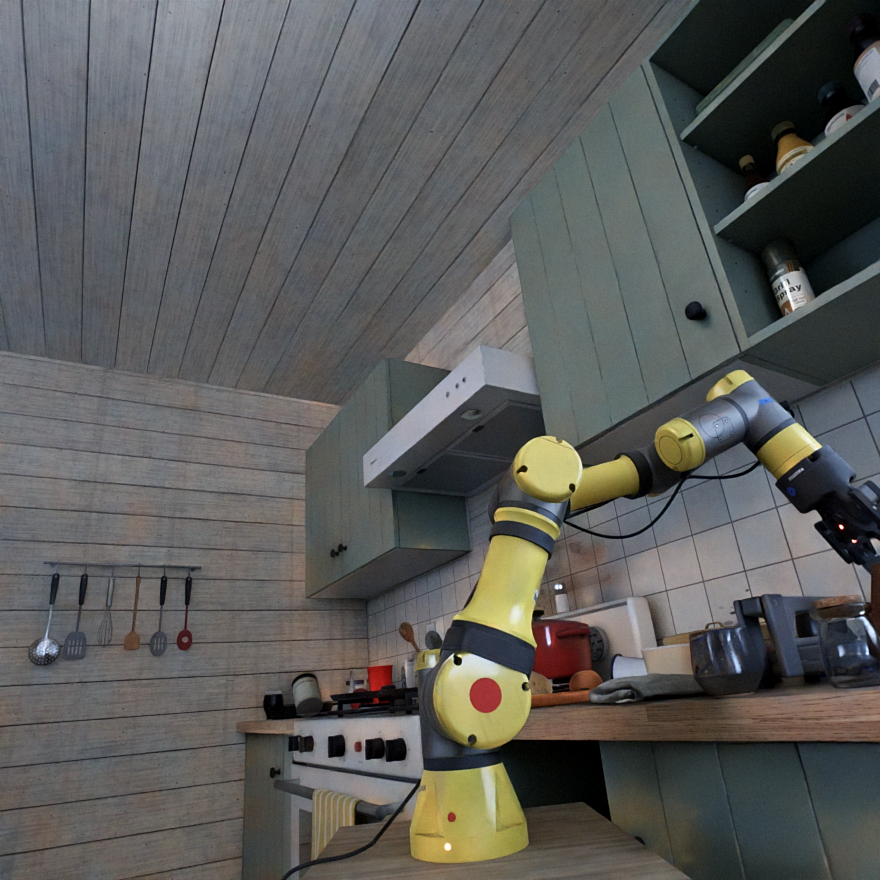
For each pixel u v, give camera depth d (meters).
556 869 0.521
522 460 0.636
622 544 1.557
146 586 2.513
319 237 2.131
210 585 2.643
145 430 2.768
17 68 1.476
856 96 1.108
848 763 0.533
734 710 0.596
